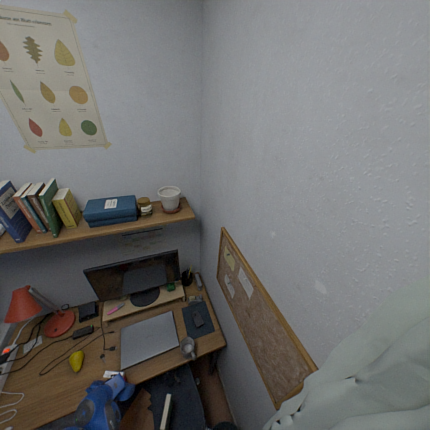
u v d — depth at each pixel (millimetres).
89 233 833
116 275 1042
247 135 567
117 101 769
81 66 674
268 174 504
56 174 836
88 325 1184
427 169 221
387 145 252
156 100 817
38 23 588
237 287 827
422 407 95
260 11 429
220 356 1444
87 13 612
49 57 635
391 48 232
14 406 880
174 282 1379
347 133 298
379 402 125
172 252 1096
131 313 1193
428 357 91
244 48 508
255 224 612
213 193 948
